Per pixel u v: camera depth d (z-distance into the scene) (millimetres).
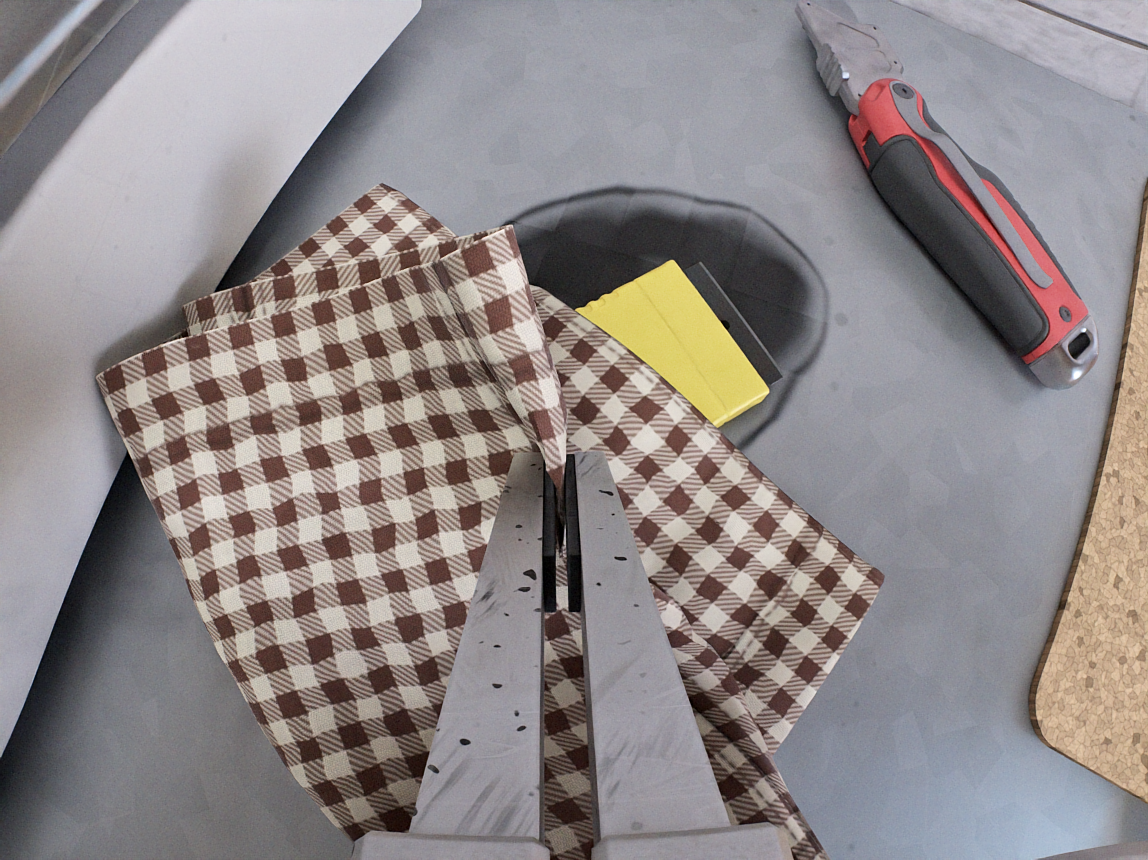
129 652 143
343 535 138
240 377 136
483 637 84
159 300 137
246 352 136
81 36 83
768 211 184
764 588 152
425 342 131
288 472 138
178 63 110
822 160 191
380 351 137
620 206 183
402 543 141
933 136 166
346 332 138
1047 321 157
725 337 164
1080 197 196
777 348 171
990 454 166
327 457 141
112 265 118
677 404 154
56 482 121
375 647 133
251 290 139
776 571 153
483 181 184
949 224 166
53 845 127
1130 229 193
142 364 124
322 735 118
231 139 137
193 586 130
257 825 133
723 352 162
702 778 65
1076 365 155
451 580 142
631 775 65
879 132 175
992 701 147
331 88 166
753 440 164
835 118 197
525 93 195
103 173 104
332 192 182
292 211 180
